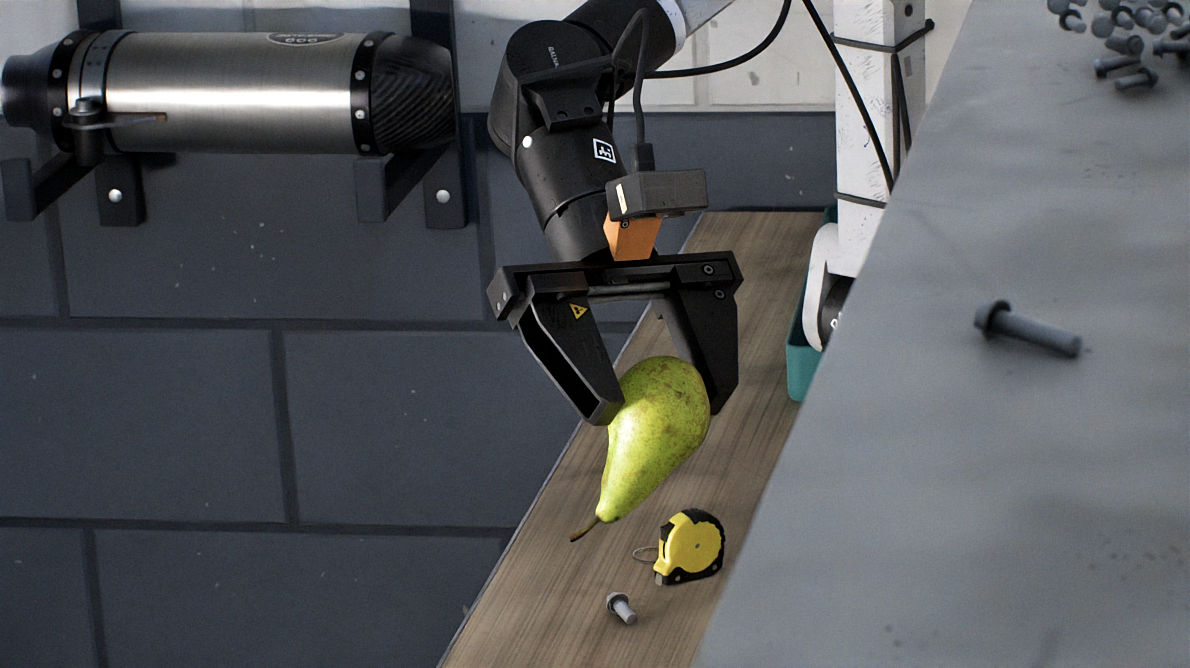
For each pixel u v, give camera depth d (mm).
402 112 2912
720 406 1994
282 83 2926
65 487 3276
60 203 3183
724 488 2398
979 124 1117
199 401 3220
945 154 1086
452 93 2914
